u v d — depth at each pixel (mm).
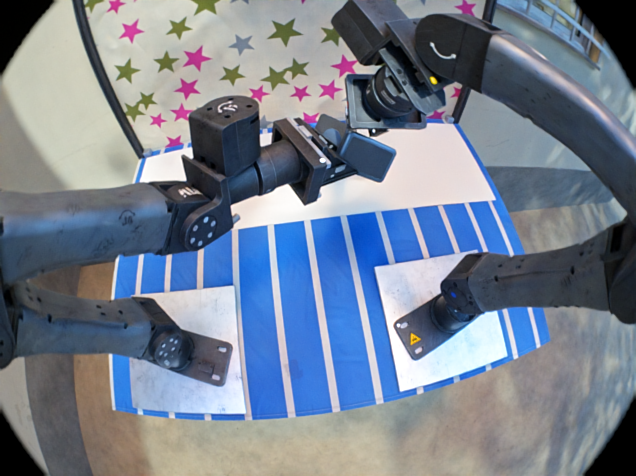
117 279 503
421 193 584
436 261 504
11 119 453
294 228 550
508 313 460
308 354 445
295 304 484
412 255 521
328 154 359
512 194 1413
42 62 374
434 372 414
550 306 218
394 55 224
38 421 612
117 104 494
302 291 494
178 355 363
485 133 990
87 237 170
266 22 434
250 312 477
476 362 415
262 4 396
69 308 197
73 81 515
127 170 915
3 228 98
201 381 403
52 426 715
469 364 415
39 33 263
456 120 695
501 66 140
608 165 104
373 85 278
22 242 112
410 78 230
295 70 548
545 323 443
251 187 328
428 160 628
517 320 452
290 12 421
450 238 537
